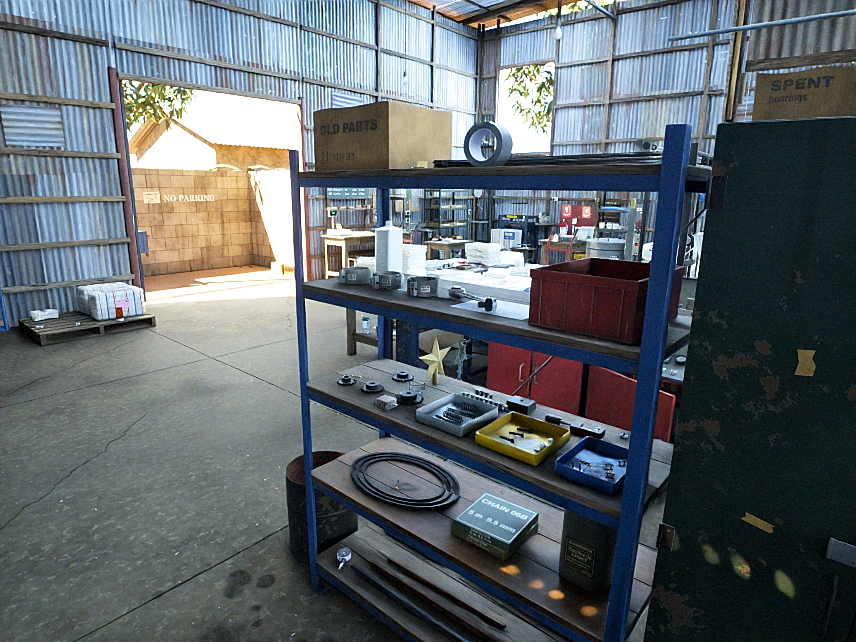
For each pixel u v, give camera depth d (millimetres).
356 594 1959
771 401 935
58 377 4537
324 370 4823
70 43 6098
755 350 938
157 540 2446
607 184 1068
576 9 11527
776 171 869
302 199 8978
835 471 887
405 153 1592
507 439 1499
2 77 5690
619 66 9933
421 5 10553
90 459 3173
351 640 1916
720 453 1009
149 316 6222
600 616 1346
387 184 1477
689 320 1367
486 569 1517
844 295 837
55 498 2756
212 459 3202
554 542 1638
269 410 3932
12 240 6020
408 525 1716
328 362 5049
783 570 968
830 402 875
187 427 3627
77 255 6556
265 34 7942
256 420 3758
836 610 920
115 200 6734
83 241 6536
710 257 961
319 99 8887
